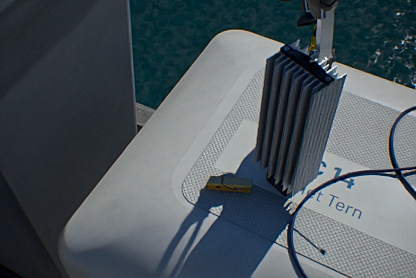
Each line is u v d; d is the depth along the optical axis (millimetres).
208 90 863
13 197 897
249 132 801
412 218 713
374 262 675
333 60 694
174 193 737
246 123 812
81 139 1028
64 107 925
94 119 1043
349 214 716
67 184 1052
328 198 731
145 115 1549
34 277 1203
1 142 804
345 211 719
